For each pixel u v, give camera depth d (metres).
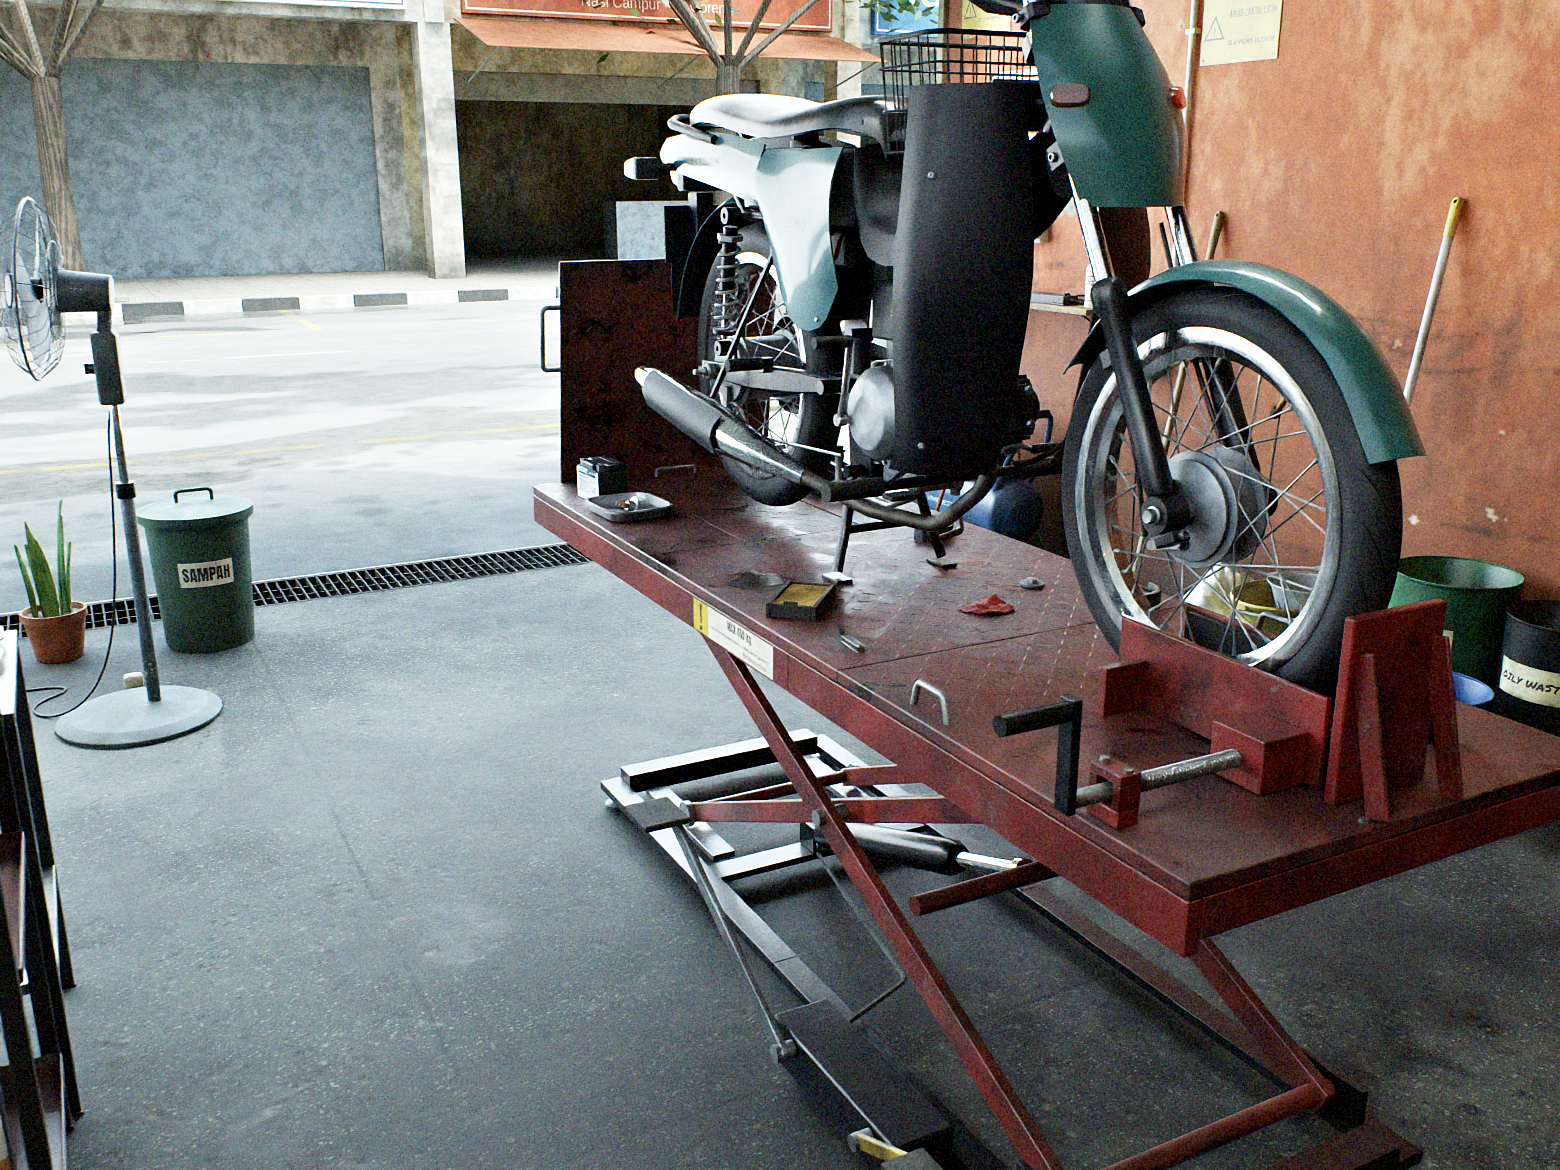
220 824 3.039
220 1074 2.188
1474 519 3.511
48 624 3.994
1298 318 1.523
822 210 2.257
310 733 3.538
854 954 2.522
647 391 2.730
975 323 1.903
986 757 1.661
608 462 2.976
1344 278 3.765
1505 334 3.369
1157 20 4.252
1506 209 3.324
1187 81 4.148
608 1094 2.137
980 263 1.873
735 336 2.574
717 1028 2.303
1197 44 4.121
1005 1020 2.322
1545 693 3.105
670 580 2.476
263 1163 1.989
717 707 3.705
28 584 4.013
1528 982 2.428
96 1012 2.352
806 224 2.310
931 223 1.861
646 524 2.790
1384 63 3.568
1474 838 1.574
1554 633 3.066
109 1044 2.265
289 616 4.490
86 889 2.761
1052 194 2.007
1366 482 1.488
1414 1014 2.336
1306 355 1.535
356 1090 2.148
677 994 2.399
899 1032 2.291
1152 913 1.418
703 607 2.356
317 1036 2.284
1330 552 1.538
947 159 1.853
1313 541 3.980
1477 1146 2.017
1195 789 1.572
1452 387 3.517
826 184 2.242
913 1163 1.737
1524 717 3.149
